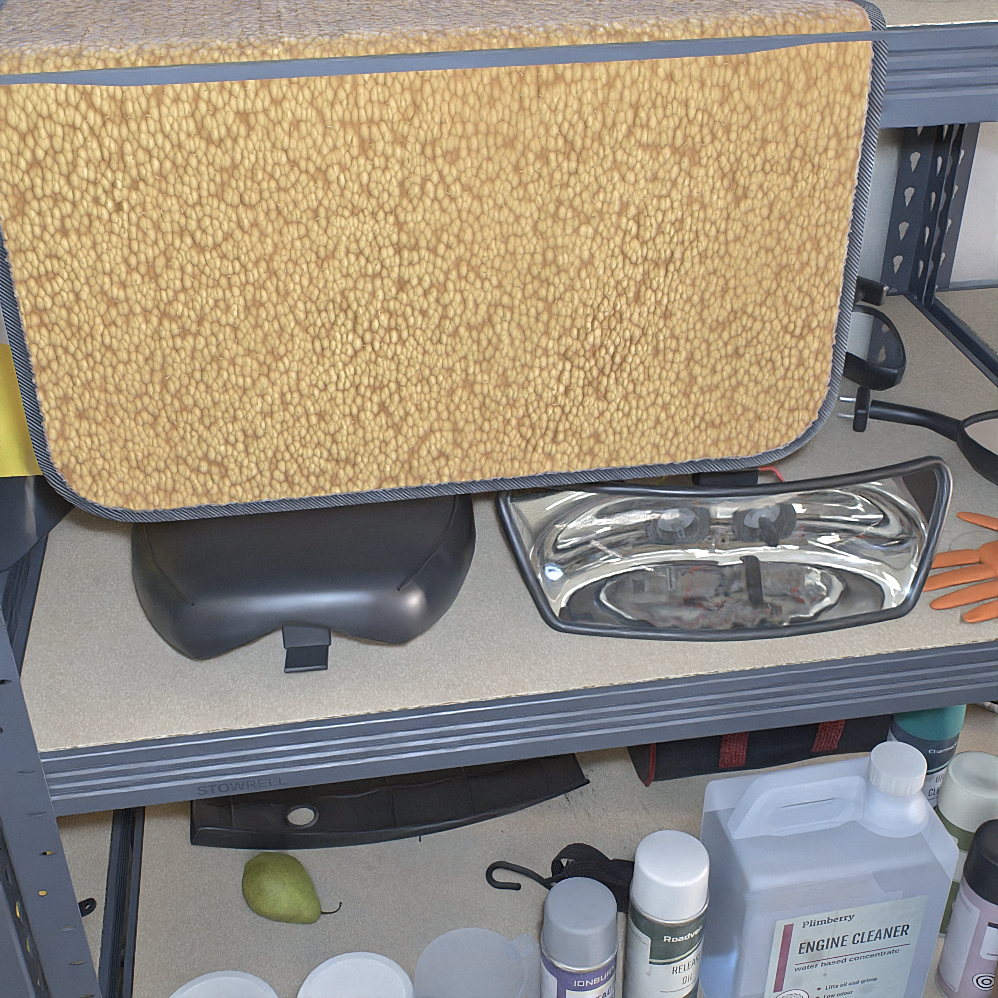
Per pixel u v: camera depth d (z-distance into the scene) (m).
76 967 0.973
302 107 0.668
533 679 0.931
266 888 1.312
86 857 1.418
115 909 1.368
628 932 1.140
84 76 0.646
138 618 0.991
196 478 0.769
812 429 0.819
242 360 0.733
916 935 1.161
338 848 1.426
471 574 1.035
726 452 0.819
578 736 0.935
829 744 1.486
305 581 0.862
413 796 1.487
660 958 1.117
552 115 0.690
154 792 0.898
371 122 0.677
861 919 1.133
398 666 0.943
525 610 0.996
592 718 0.931
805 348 0.788
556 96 0.686
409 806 1.473
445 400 0.769
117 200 0.676
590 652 0.955
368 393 0.758
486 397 0.772
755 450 0.821
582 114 0.693
